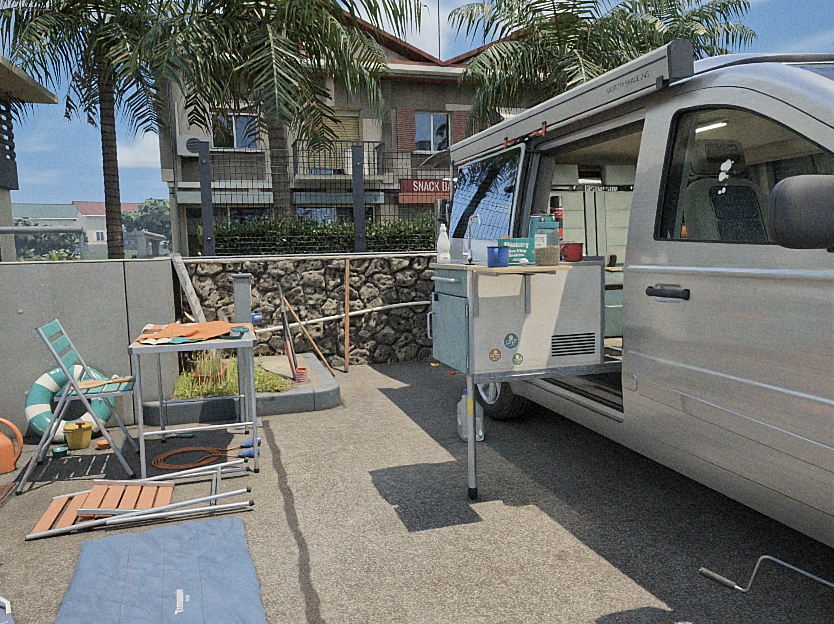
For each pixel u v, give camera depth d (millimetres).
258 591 2156
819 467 1842
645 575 2225
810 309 1847
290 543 2523
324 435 3963
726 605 2038
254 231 8971
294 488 3099
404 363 6346
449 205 4790
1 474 3417
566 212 4355
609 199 4451
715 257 2200
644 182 2611
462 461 3427
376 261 6280
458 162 4603
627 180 4496
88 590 2184
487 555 2388
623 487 3019
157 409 4271
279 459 3532
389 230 9513
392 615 2016
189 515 2817
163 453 3664
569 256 2815
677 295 2333
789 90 1982
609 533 2548
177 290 5373
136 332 4273
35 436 4111
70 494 3034
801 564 2286
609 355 3342
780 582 2169
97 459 3617
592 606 2043
